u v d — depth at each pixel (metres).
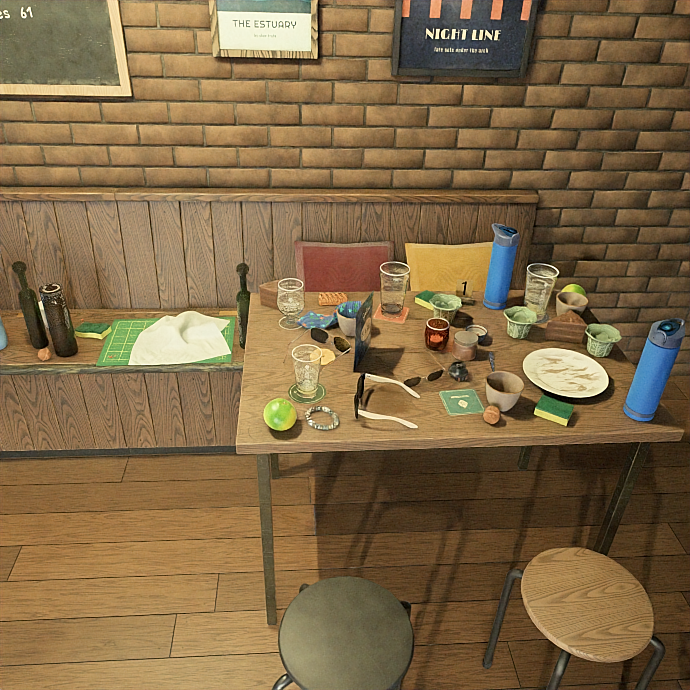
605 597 1.472
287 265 2.455
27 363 2.162
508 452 2.529
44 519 2.178
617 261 2.639
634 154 2.388
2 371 2.131
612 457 2.523
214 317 2.442
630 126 2.329
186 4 2.016
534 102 2.257
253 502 2.270
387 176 2.368
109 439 2.363
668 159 2.409
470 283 1.953
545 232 2.540
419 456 2.494
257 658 1.792
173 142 2.246
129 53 2.085
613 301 2.743
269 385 1.608
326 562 2.068
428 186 2.401
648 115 2.311
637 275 2.682
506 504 2.300
